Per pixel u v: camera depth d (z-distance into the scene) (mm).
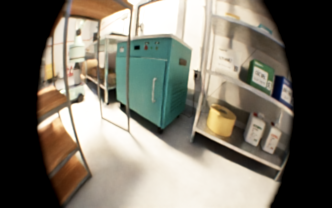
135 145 846
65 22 189
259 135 659
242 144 738
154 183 584
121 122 1095
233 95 1060
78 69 1212
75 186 339
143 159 736
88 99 1457
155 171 664
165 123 935
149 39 806
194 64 1287
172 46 721
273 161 484
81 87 1288
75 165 434
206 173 676
